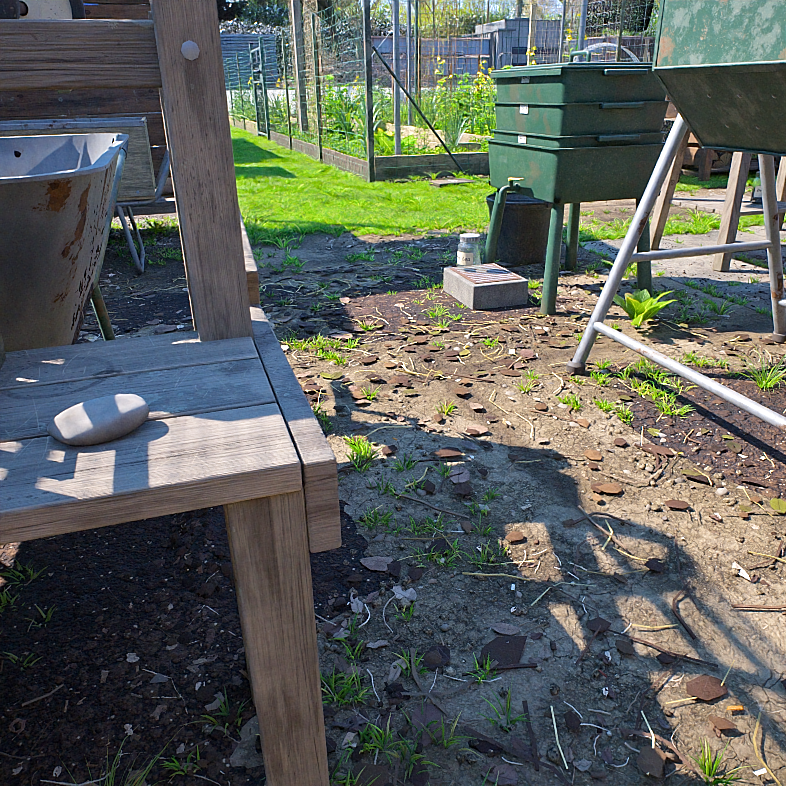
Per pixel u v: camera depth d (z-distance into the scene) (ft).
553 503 3.848
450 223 11.553
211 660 2.801
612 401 5.085
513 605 3.095
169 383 1.694
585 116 6.328
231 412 1.534
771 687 2.645
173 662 2.795
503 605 3.094
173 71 1.682
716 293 7.491
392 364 5.767
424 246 10.124
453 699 2.630
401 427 4.718
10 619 3.037
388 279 8.299
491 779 2.313
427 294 7.588
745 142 4.443
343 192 15.311
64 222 2.173
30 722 2.531
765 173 5.384
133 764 2.369
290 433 1.482
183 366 1.812
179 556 3.407
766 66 3.678
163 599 3.142
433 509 3.832
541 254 9.027
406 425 4.777
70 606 3.109
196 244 1.861
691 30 4.165
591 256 9.416
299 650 1.540
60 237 2.196
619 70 6.178
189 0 1.633
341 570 3.322
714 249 5.517
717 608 3.046
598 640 2.892
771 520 3.652
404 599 3.112
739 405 4.073
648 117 6.535
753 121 4.193
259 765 2.390
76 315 2.783
